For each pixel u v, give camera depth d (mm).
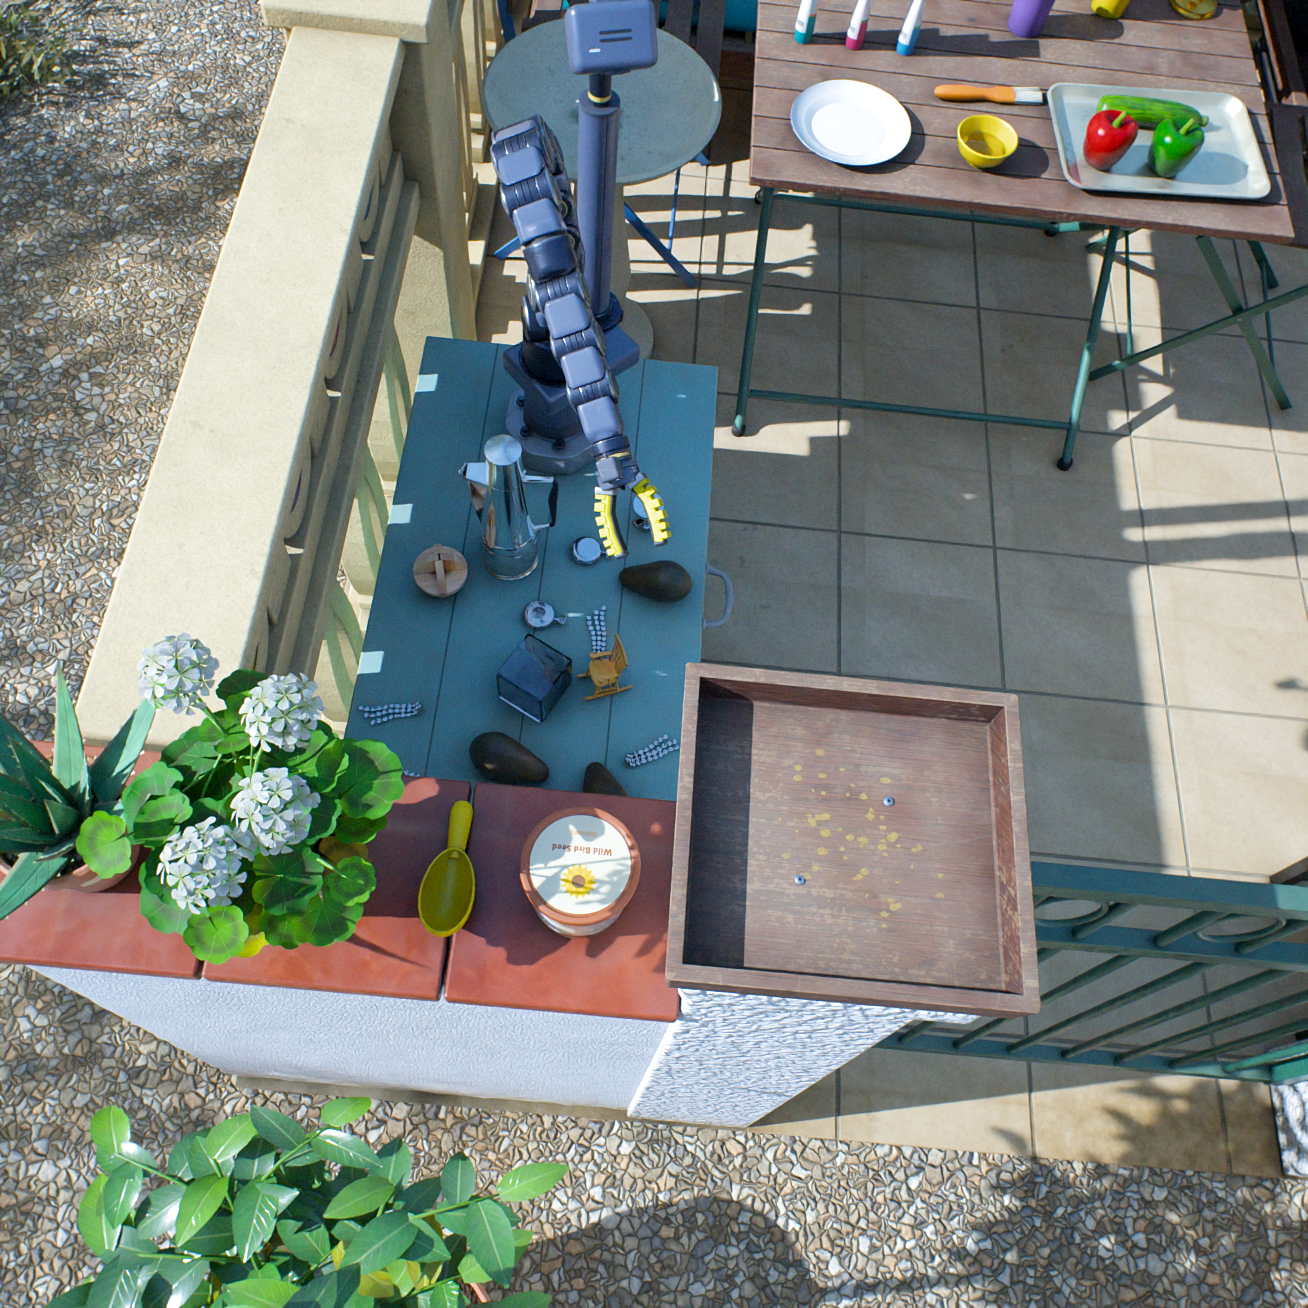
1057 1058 1973
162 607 1268
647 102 2208
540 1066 1594
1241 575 2553
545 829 1083
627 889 1063
